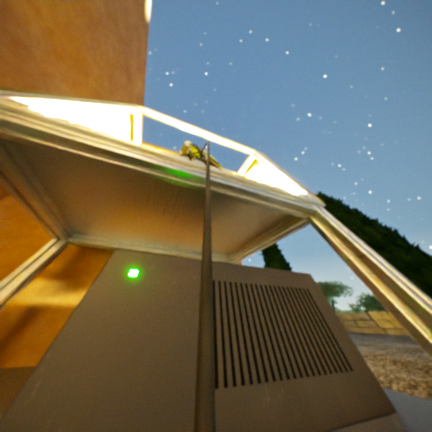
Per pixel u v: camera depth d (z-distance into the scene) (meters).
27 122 0.229
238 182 0.349
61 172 0.342
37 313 0.492
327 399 0.155
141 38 1.386
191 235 0.592
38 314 0.491
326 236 0.349
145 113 0.804
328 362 0.184
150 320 0.157
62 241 0.547
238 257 0.685
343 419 0.147
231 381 0.141
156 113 0.803
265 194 0.346
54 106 0.355
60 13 0.710
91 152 0.268
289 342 0.187
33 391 0.103
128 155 0.263
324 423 0.140
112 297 0.162
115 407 0.109
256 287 0.236
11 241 0.632
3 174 0.308
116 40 1.105
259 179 0.909
